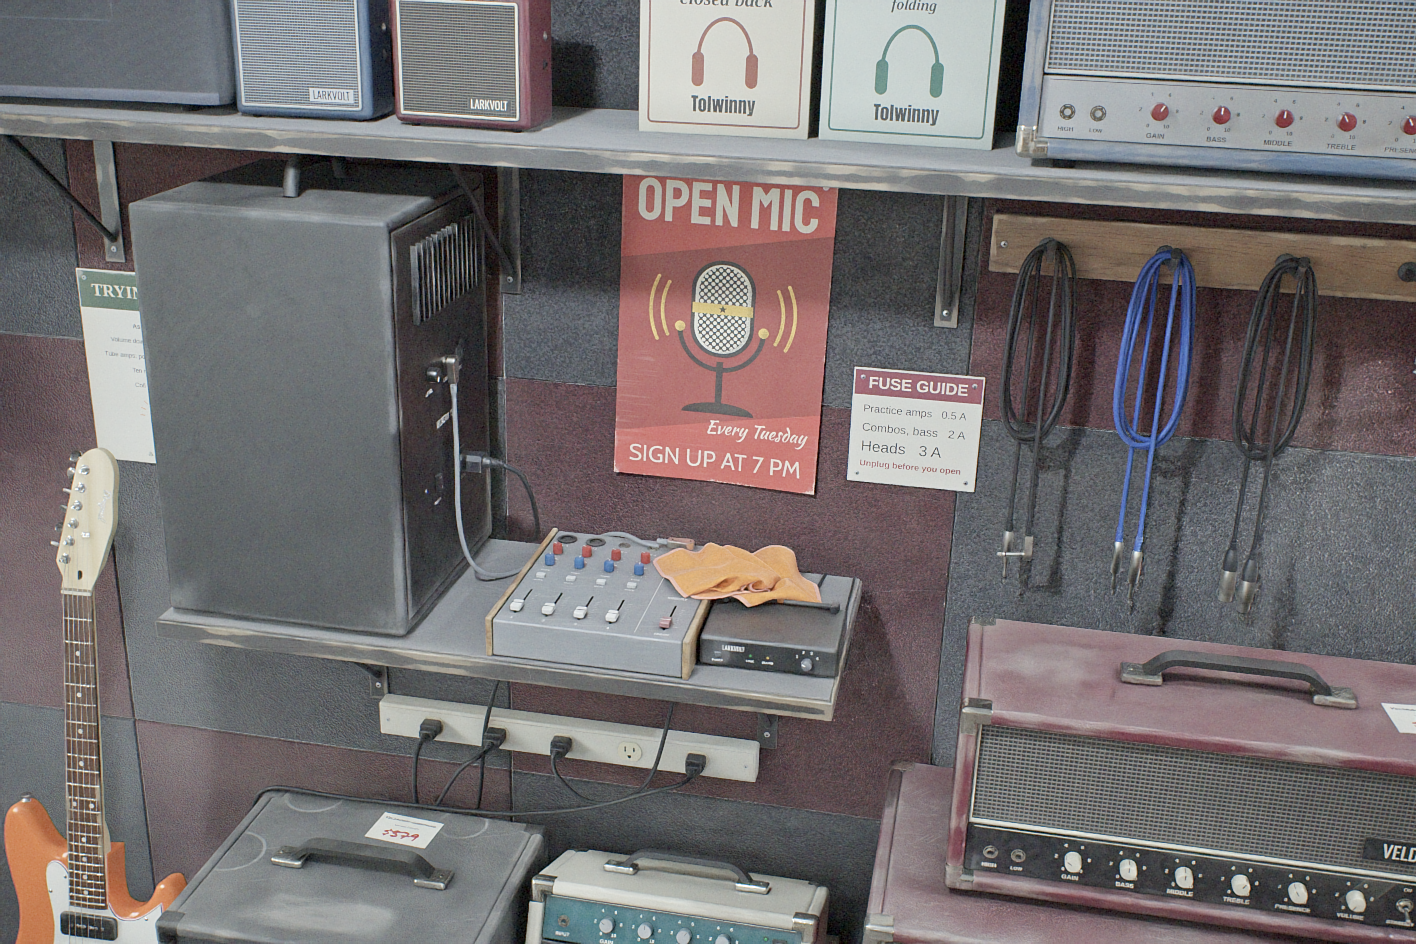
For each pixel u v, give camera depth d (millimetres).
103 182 2035
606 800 2230
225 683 2292
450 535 1894
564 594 1804
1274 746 1543
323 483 1721
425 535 1806
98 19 1691
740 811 2191
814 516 2007
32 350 2154
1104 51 1489
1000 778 1631
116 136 1687
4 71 1724
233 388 1701
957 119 1641
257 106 1701
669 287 1933
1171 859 1626
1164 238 1776
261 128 1654
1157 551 1931
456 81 1648
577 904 1994
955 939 1617
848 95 1659
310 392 1683
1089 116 1514
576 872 2040
